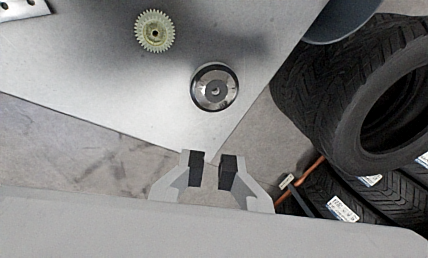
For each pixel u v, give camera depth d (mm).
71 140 1175
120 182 1412
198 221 83
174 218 83
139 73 214
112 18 185
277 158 1604
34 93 204
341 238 85
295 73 940
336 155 798
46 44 185
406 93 971
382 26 701
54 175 1276
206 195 1666
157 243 74
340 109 695
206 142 280
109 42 194
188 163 121
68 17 178
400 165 912
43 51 187
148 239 75
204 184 1593
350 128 720
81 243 71
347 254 80
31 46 183
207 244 76
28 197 82
